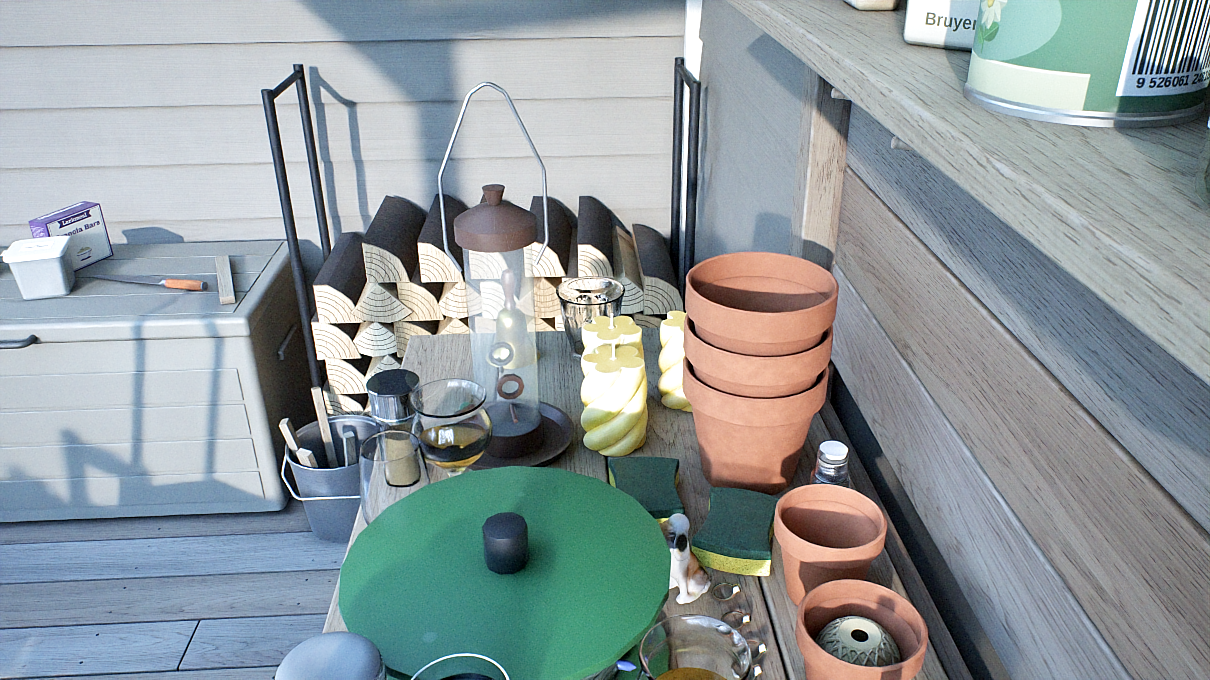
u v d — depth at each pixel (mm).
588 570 669
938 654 783
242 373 2148
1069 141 373
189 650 1947
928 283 848
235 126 2414
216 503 2306
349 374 2321
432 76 2384
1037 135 381
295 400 2452
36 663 1918
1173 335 250
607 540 699
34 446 2200
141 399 2158
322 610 2049
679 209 2510
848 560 732
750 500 874
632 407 967
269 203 2507
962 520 791
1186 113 397
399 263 2201
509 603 640
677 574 780
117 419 2178
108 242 2385
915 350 885
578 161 2513
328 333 2269
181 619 2031
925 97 443
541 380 1133
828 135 1074
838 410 1247
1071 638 623
